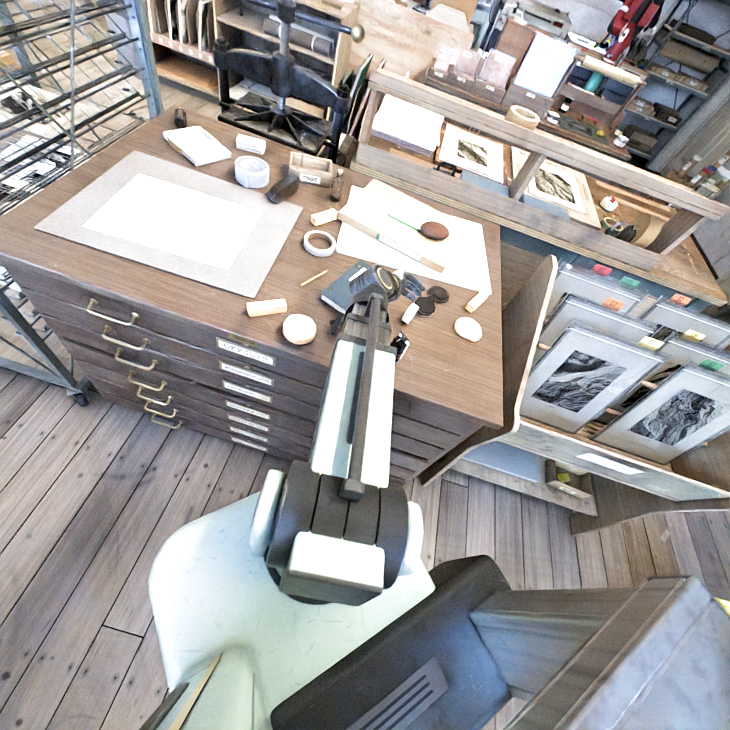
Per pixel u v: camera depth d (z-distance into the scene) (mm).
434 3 2774
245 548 479
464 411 860
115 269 854
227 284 900
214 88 3159
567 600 371
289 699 405
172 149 1171
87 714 1051
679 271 1526
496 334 1038
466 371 932
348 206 1163
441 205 1371
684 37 4010
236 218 1046
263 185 1167
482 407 879
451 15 2765
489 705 438
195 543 469
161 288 854
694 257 1638
